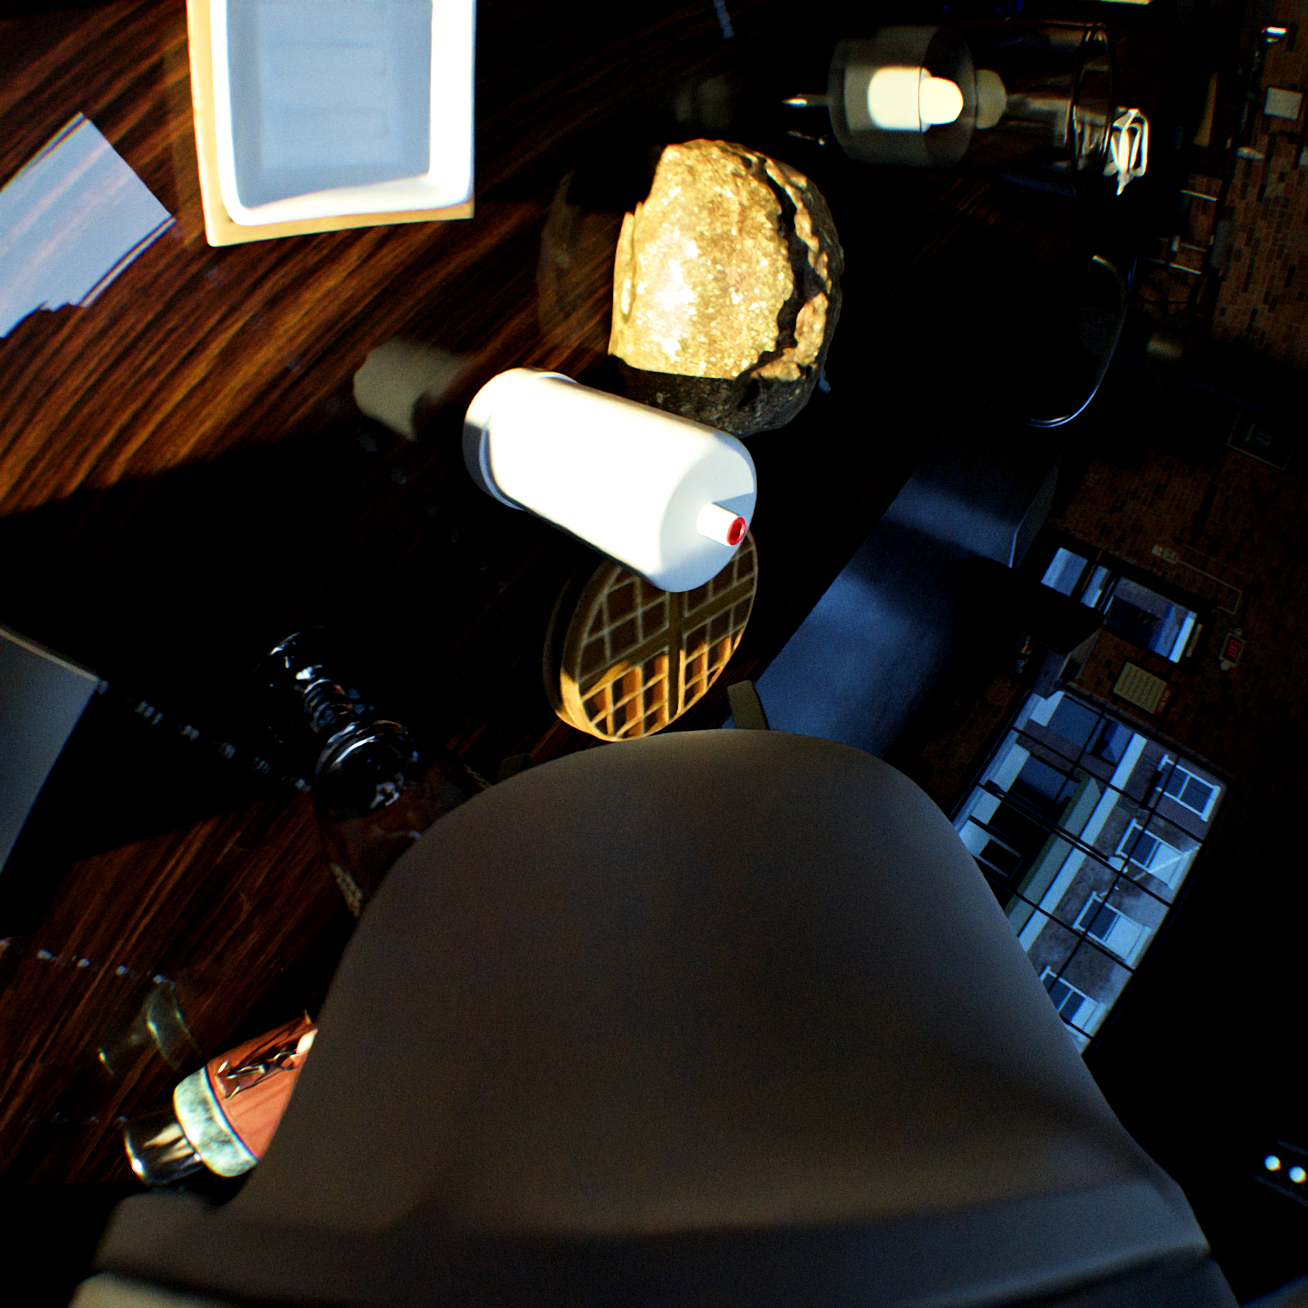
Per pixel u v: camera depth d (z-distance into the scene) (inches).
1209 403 204.46
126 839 9.72
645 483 8.17
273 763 11.62
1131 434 249.50
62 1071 9.90
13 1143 9.19
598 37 8.92
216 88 4.78
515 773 3.72
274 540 9.81
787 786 2.12
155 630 8.85
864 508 25.21
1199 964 154.02
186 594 9.03
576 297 11.71
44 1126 9.81
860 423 21.87
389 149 7.25
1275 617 191.41
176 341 7.26
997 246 23.83
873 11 12.52
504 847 2.09
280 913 13.30
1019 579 193.32
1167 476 237.71
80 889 9.24
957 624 203.90
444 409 10.99
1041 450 194.12
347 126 6.62
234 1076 11.76
